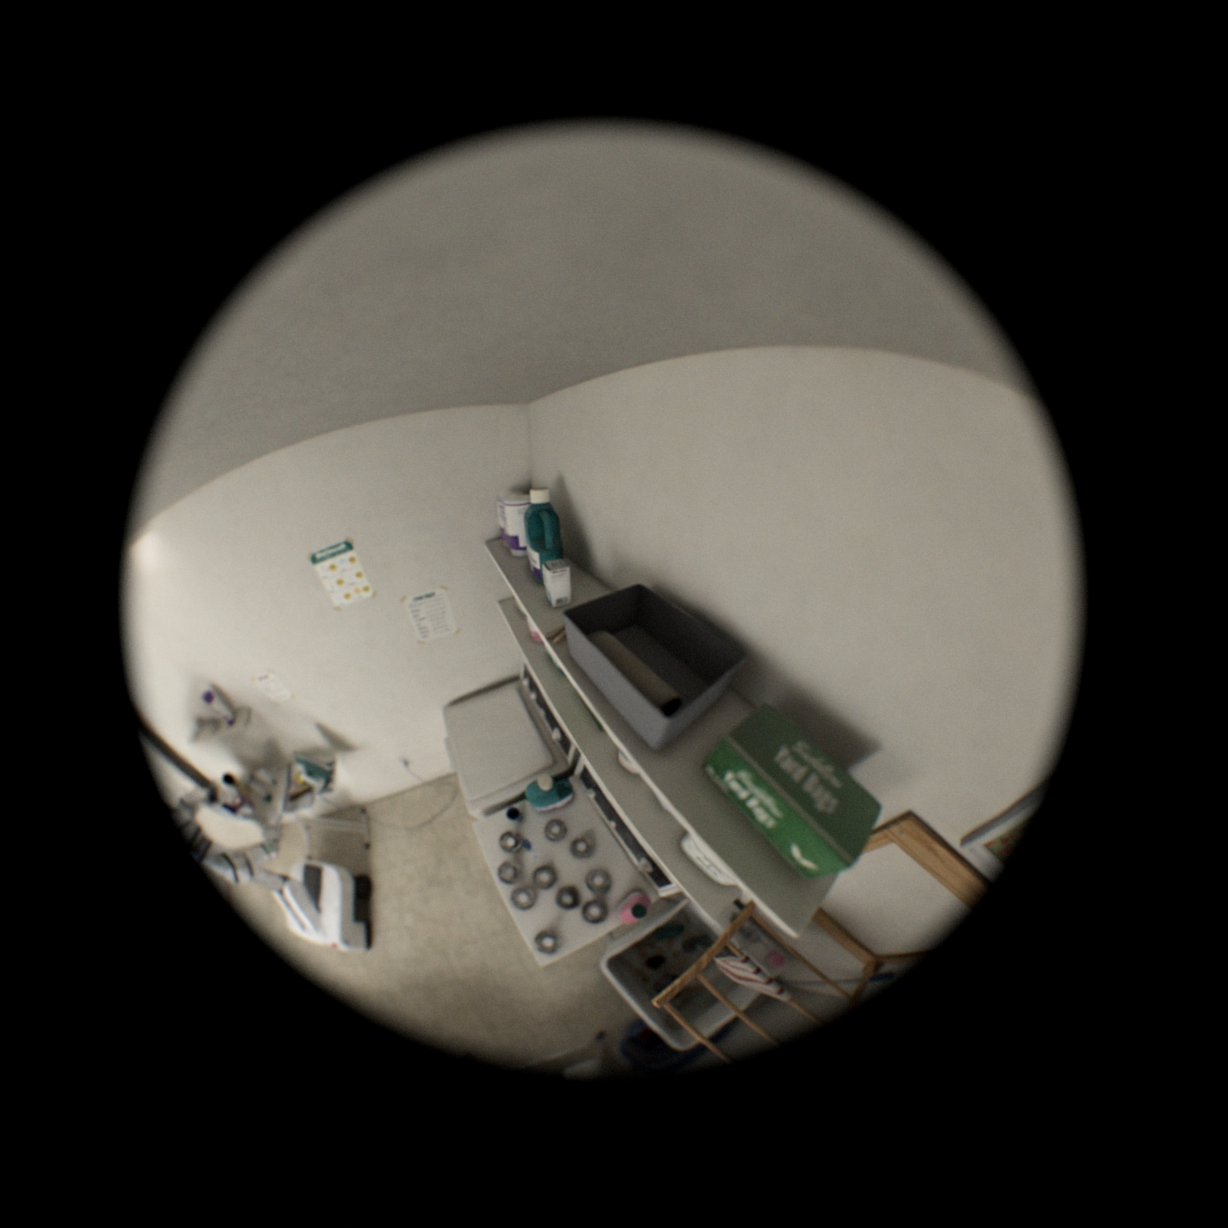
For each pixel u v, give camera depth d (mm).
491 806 991
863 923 194
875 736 262
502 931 869
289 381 160
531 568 878
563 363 433
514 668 1665
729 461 379
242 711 626
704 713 461
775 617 394
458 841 1345
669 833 513
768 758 282
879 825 237
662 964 548
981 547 118
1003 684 98
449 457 910
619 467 619
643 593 623
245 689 637
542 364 431
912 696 212
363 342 170
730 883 352
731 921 555
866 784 271
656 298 180
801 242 55
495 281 137
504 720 1364
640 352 361
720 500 421
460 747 1192
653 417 475
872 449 200
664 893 652
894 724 235
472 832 1424
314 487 637
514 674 1690
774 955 375
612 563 783
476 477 1016
